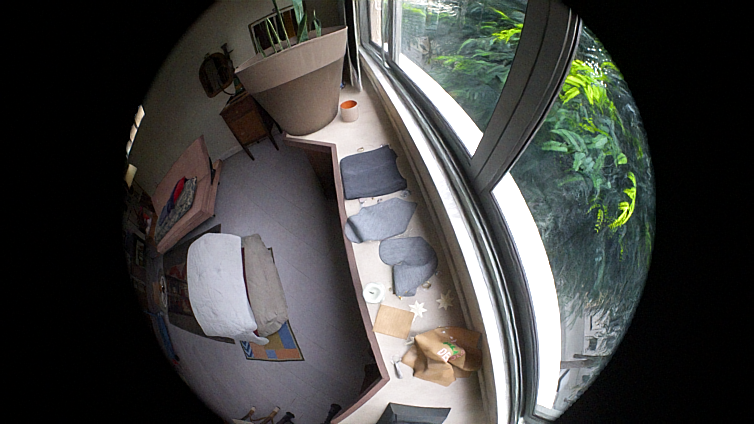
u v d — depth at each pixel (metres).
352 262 0.500
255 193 1.490
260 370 0.741
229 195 1.488
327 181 1.243
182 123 0.850
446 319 0.424
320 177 1.181
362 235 0.508
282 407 0.559
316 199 1.453
